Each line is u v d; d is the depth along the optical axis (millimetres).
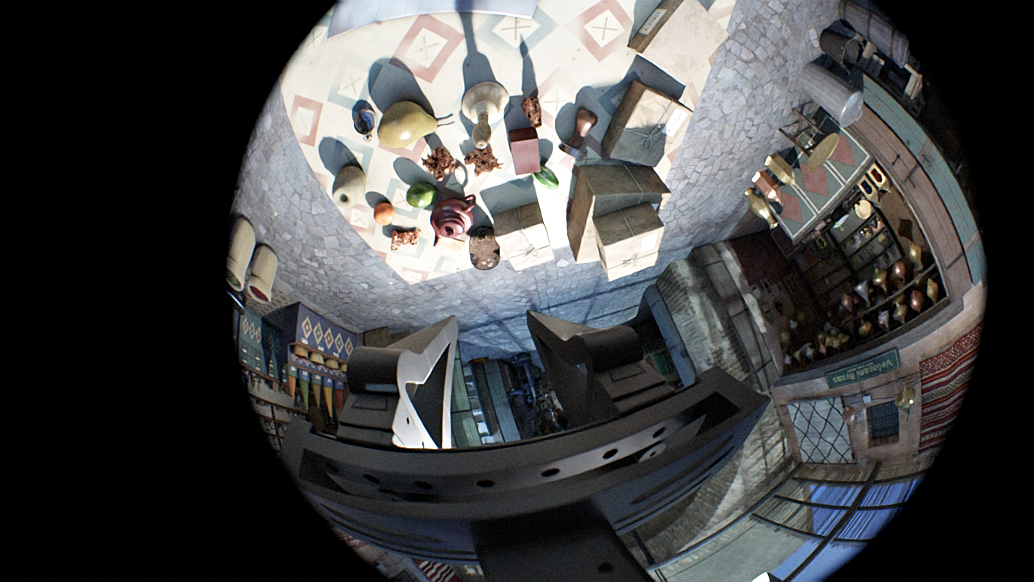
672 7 177
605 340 72
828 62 769
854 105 683
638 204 507
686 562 1149
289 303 730
